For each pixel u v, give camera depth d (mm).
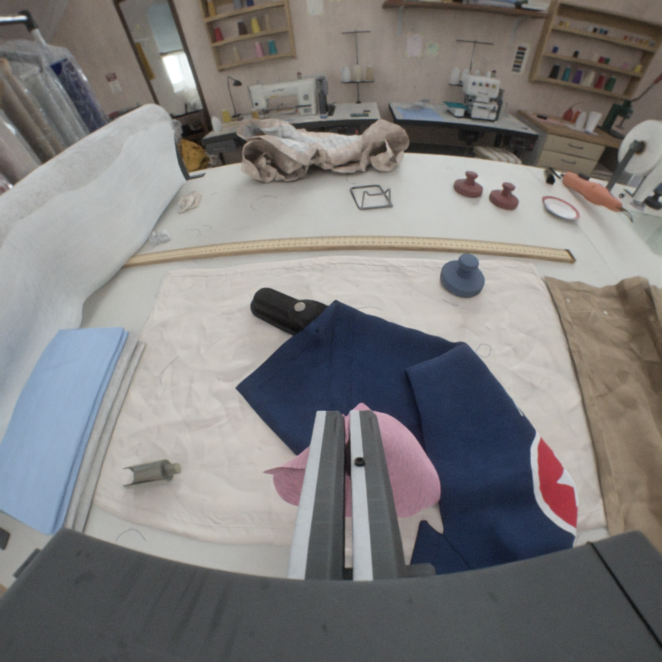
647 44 879
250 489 269
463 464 251
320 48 1367
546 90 1339
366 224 500
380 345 346
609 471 224
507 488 227
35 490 214
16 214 262
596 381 288
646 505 195
